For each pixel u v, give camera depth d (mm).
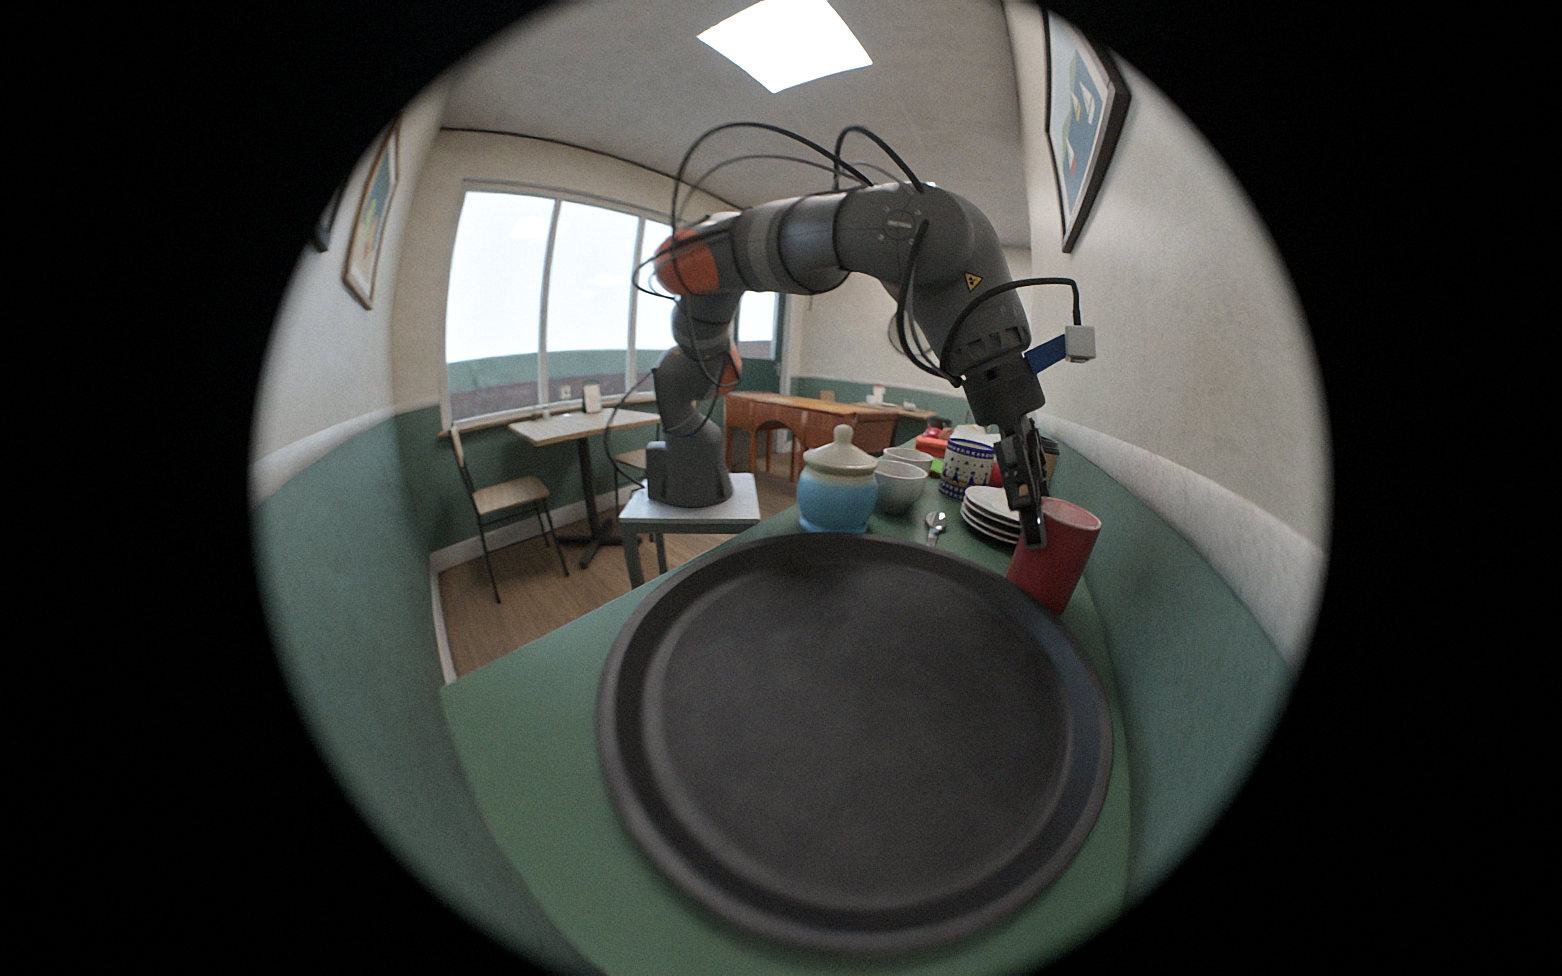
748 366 3228
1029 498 218
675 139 1231
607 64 454
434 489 1104
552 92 494
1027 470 213
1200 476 116
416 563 772
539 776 96
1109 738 96
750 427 2540
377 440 530
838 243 235
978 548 377
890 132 1126
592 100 676
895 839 91
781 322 3470
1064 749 115
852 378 3557
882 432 2145
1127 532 229
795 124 1155
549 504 1792
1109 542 268
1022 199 1397
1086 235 341
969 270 203
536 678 156
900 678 193
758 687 184
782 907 56
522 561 1451
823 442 2047
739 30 413
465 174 595
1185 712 65
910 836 91
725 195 2092
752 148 1418
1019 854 64
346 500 266
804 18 350
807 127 1179
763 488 2834
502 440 1434
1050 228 636
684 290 432
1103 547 282
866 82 736
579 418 1540
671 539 1902
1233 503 74
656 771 119
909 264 194
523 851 52
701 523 823
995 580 274
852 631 239
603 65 451
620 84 624
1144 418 217
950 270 197
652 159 1415
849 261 241
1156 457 187
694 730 149
